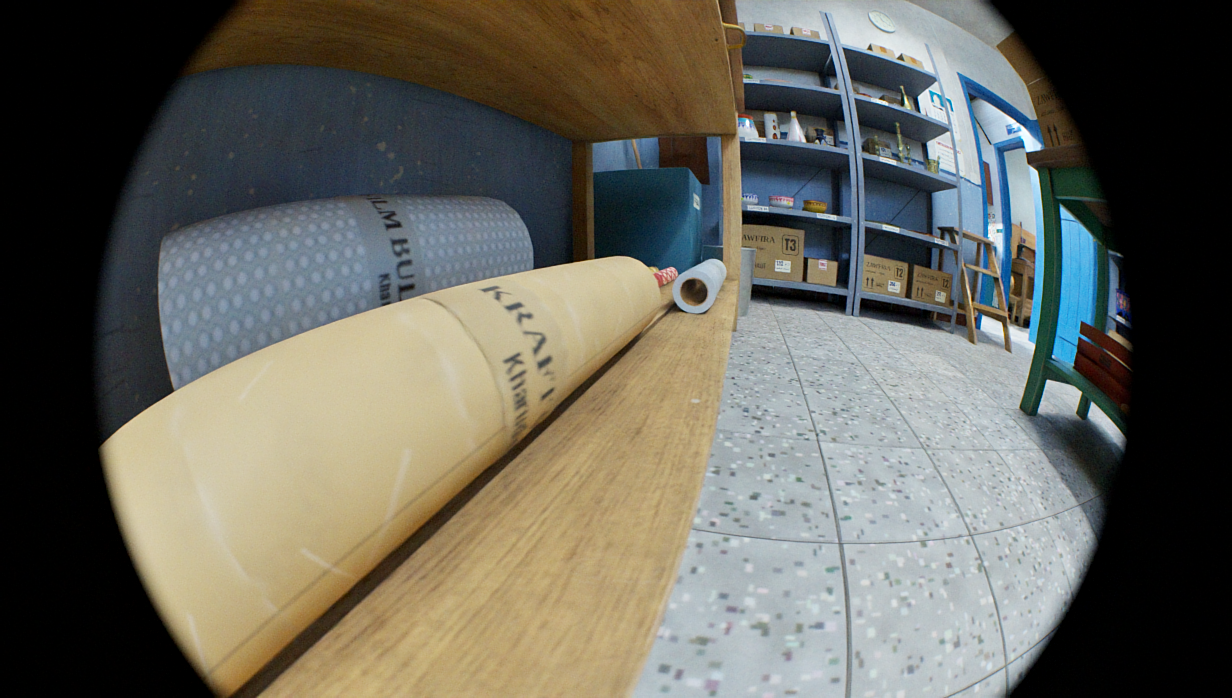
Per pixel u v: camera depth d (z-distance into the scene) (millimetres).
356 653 69
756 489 439
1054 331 315
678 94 696
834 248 1843
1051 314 315
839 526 342
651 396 304
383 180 548
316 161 381
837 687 143
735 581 297
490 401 159
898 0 683
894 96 1235
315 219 207
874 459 458
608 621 108
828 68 1309
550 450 227
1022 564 118
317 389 88
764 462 497
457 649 88
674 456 219
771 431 581
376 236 263
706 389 315
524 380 184
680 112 831
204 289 103
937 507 310
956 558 213
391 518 102
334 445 85
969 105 872
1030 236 1696
